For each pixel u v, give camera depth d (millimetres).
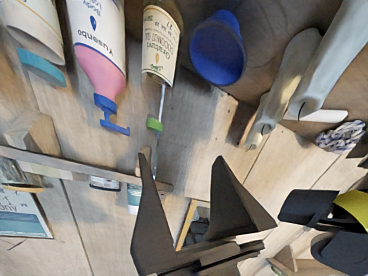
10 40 198
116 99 260
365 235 130
